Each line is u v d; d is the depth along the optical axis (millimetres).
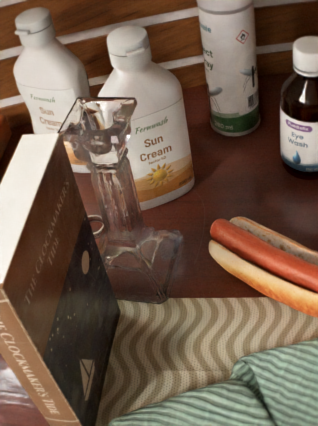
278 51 642
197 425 372
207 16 507
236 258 449
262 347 425
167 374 421
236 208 526
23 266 289
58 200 337
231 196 537
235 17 500
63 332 343
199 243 504
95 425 401
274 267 438
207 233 511
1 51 597
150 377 422
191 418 373
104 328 425
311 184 533
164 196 533
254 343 428
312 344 400
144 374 424
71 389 355
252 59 541
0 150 618
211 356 426
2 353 312
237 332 437
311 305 407
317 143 501
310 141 500
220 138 594
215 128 601
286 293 422
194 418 374
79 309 372
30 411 416
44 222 316
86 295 386
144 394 413
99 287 413
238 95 560
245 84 554
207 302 460
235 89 556
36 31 482
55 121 546
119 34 438
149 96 460
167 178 520
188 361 426
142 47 430
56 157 333
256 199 530
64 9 573
